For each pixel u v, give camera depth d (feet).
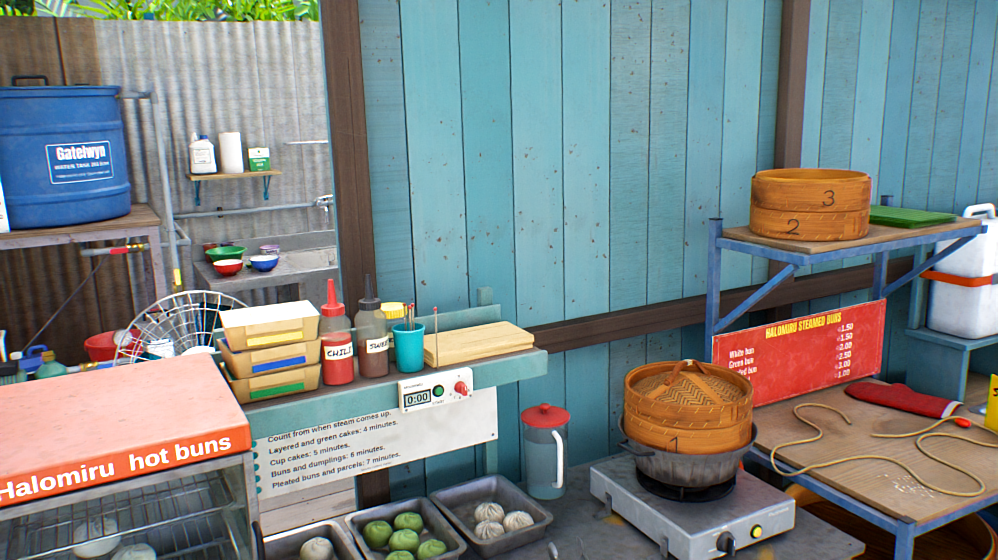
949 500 5.785
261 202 15.344
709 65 7.183
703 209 7.475
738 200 7.665
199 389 4.374
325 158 15.762
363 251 5.797
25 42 13.053
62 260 13.903
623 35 6.686
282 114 15.197
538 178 6.554
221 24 14.380
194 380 4.515
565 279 6.875
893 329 9.193
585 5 6.458
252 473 3.971
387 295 6.109
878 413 7.301
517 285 6.653
